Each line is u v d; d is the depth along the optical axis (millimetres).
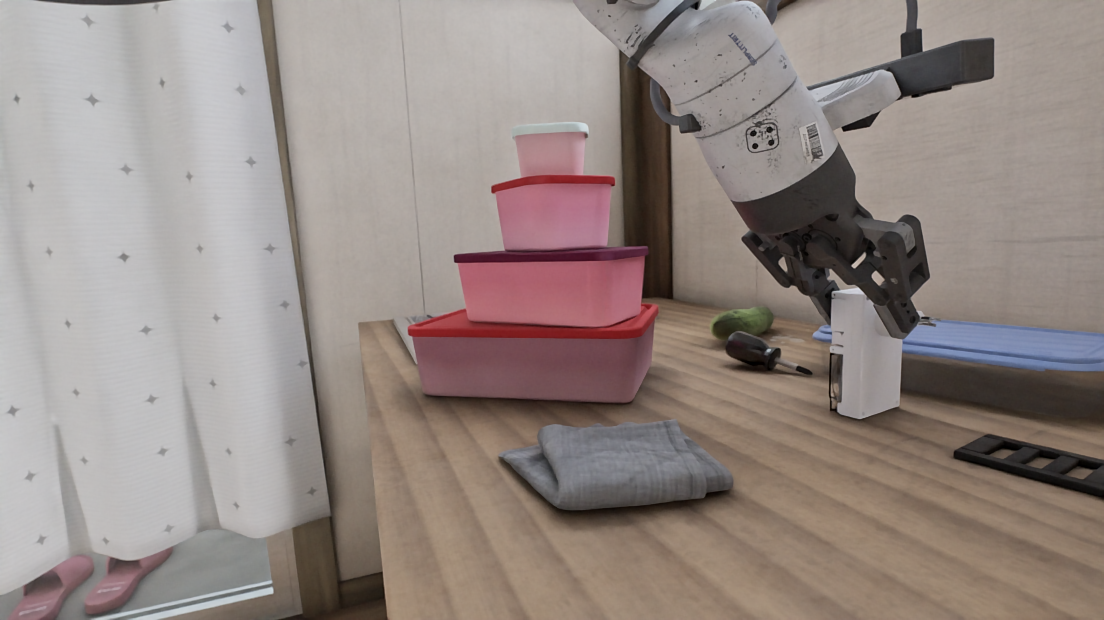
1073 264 570
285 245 1070
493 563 264
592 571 254
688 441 364
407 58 1135
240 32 987
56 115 888
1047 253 590
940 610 220
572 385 506
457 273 1225
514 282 517
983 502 303
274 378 1073
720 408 479
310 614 1193
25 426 970
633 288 529
